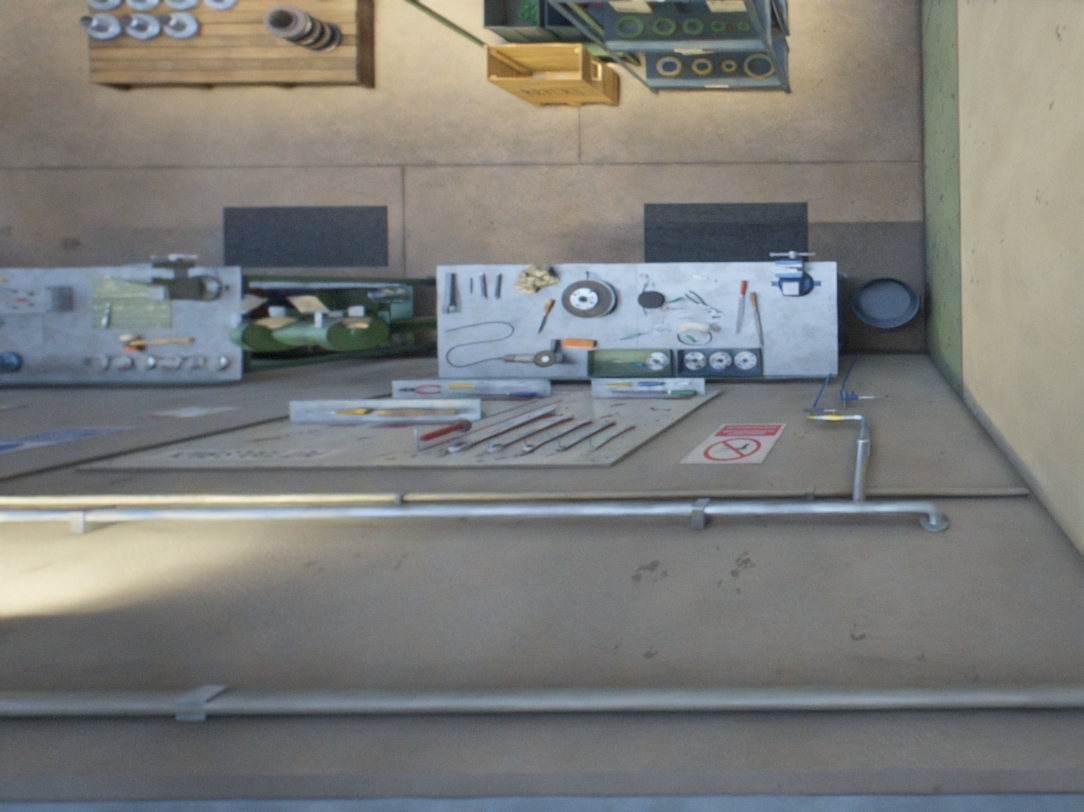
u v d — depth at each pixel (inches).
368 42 107.29
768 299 74.06
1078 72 25.07
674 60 103.45
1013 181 37.16
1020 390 36.10
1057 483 28.85
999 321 42.03
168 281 69.44
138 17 102.26
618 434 46.21
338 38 103.63
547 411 52.56
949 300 70.91
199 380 72.89
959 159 60.83
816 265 74.06
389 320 77.33
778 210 108.56
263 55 104.38
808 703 16.03
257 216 108.49
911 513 28.79
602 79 102.06
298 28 97.60
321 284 101.38
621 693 16.33
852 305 88.45
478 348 74.06
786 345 74.06
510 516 28.75
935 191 85.68
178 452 41.98
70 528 28.51
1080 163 24.99
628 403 58.85
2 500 32.41
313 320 72.59
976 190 50.84
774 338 74.06
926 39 96.78
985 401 47.97
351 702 16.11
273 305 100.58
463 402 52.01
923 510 28.67
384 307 99.72
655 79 103.98
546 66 103.23
